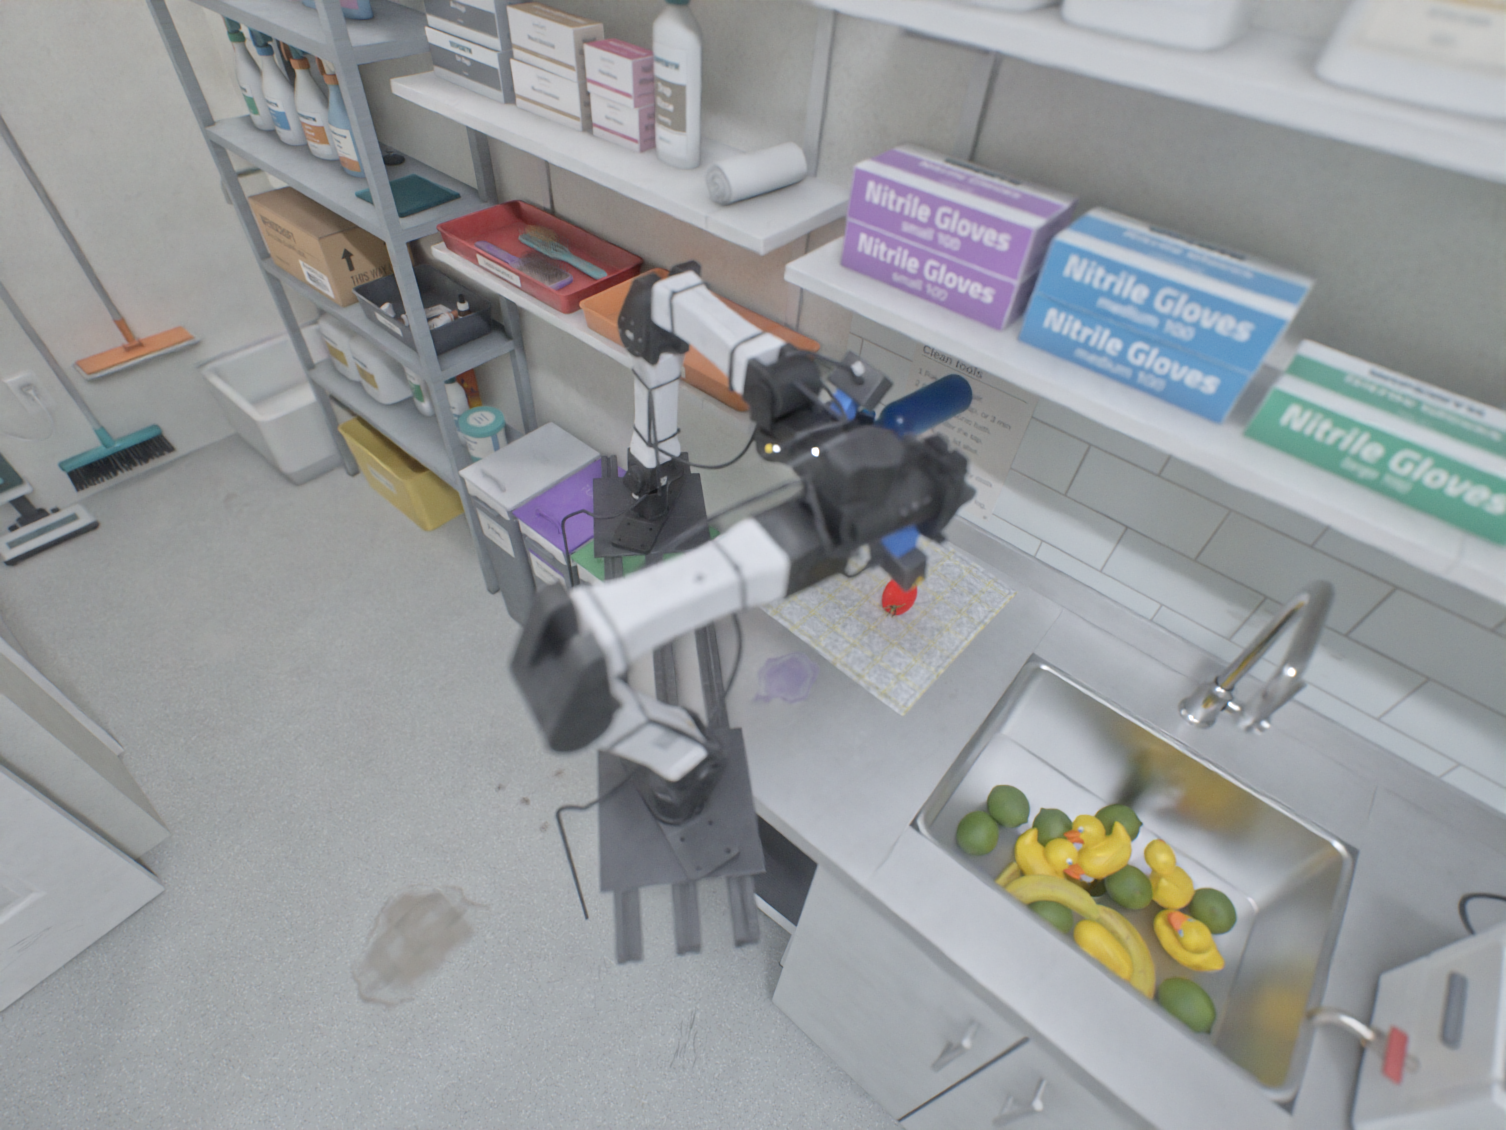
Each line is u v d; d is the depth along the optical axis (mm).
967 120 952
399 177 1720
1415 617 928
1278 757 1093
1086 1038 831
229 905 1693
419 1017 1569
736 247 1328
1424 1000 789
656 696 1062
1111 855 1112
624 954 831
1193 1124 783
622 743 725
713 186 1030
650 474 1167
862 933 1026
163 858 1753
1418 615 924
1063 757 1264
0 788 1302
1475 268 732
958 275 884
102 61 2034
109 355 2334
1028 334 865
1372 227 765
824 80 1046
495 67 1237
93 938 1611
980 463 1224
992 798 1201
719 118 1206
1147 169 865
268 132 1856
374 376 2198
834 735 1071
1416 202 734
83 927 1577
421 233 1577
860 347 1259
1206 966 1054
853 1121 1495
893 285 947
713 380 1201
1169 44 643
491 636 2246
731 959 1683
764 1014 1613
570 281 1457
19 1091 1444
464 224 1550
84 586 2277
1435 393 739
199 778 1890
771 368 838
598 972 1648
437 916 1705
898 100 1006
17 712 1382
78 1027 1520
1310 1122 790
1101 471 1096
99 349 2355
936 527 768
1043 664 1183
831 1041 1406
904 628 1208
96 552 2370
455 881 1760
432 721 2041
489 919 1708
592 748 2016
